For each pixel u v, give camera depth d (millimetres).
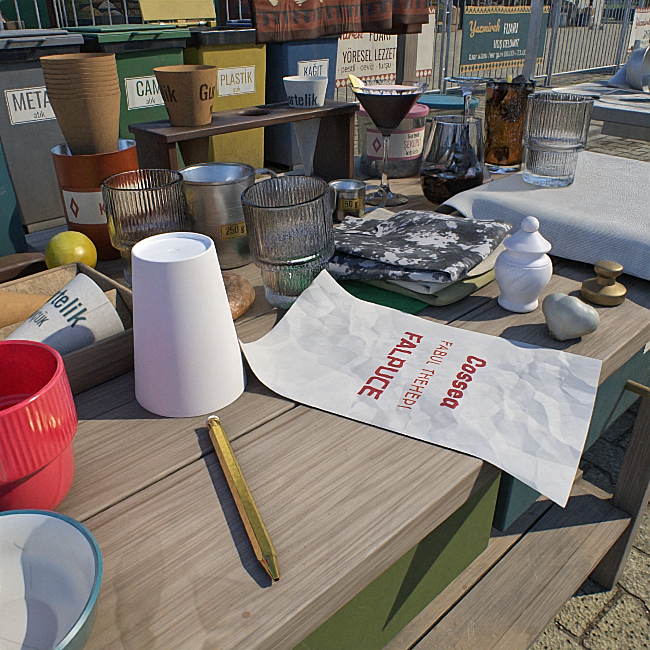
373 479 368
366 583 328
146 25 2991
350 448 394
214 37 3158
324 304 554
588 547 979
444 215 696
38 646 263
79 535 282
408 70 1143
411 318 542
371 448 393
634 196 736
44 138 2787
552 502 1070
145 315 400
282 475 372
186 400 418
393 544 334
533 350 498
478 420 415
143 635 276
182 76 678
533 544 987
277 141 3848
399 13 923
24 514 290
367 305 559
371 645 401
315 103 830
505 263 542
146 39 2873
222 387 428
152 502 352
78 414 427
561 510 1052
